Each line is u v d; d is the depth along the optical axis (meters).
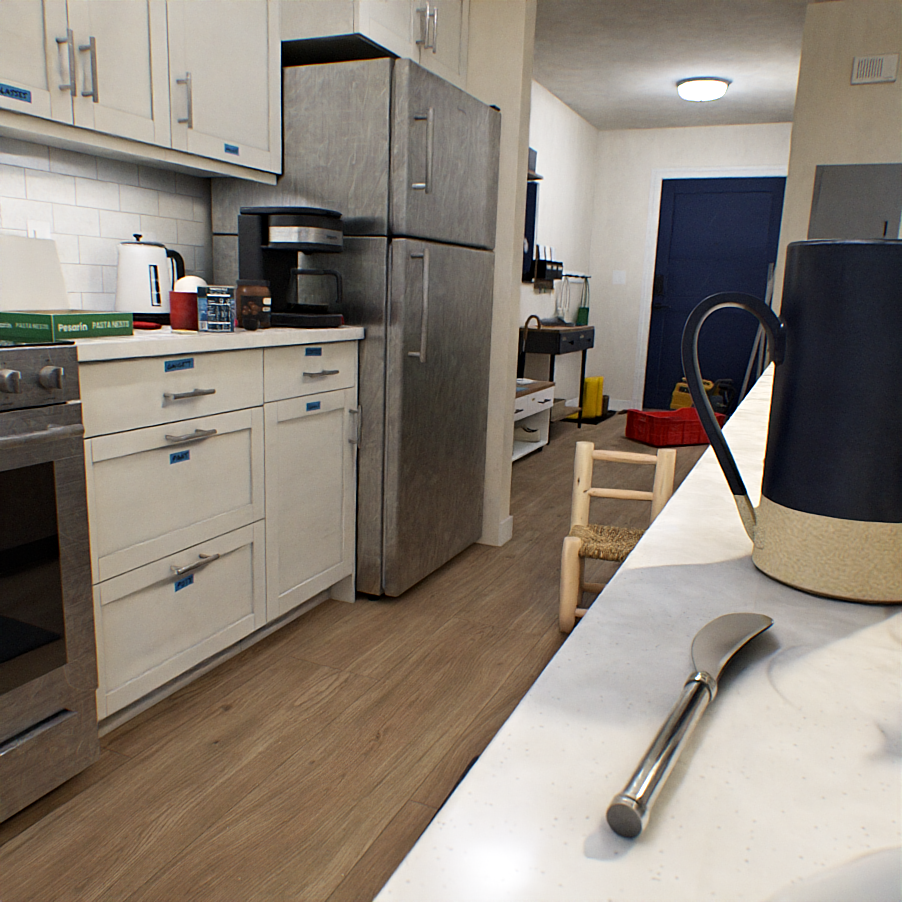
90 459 1.602
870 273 0.318
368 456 2.563
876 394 0.325
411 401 2.541
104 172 2.277
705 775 0.216
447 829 0.190
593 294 7.239
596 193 7.072
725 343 6.856
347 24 2.327
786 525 0.357
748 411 0.923
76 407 1.493
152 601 1.819
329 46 2.459
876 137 3.798
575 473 2.632
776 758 0.225
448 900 0.168
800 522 0.351
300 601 2.369
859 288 0.321
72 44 1.725
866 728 0.243
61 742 1.563
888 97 3.751
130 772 1.709
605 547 2.428
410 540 2.656
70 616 1.538
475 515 3.181
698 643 0.294
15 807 1.483
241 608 2.124
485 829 0.191
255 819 1.574
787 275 0.355
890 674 0.279
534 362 6.089
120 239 2.357
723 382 6.918
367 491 2.588
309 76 2.414
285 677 2.145
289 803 1.626
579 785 0.209
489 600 2.730
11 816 1.557
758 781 0.214
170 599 1.872
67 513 1.503
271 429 2.139
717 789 0.210
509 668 2.243
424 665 2.242
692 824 0.196
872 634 0.312
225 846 1.496
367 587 2.653
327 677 2.153
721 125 6.561
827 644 0.301
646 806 0.190
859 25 3.749
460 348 2.848
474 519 3.176
